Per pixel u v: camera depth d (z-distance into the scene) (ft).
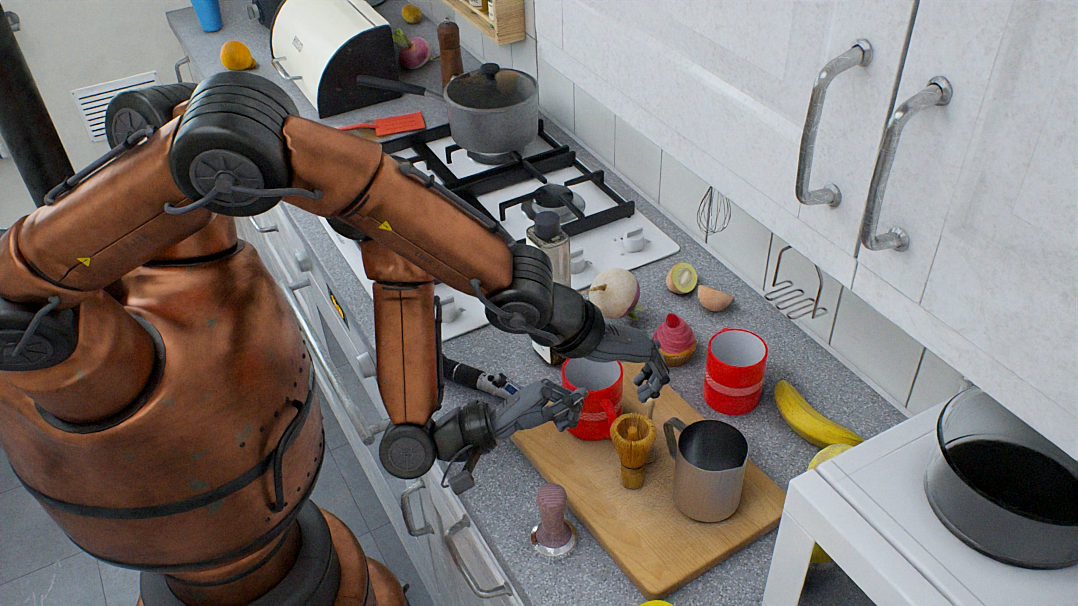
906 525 2.593
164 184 2.463
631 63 3.198
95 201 2.539
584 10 3.358
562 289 3.067
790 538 2.855
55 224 2.608
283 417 3.835
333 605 4.997
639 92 3.218
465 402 4.257
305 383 4.034
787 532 2.859
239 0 8.184
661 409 4.079
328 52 6.289
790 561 2.906
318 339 5.560
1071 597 2.402
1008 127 1.971
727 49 2.702
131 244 2.624
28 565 7.205
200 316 3.575
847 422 4.076
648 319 4.659
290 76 6.881
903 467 2.752
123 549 3.848
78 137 8.293
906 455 2.787
